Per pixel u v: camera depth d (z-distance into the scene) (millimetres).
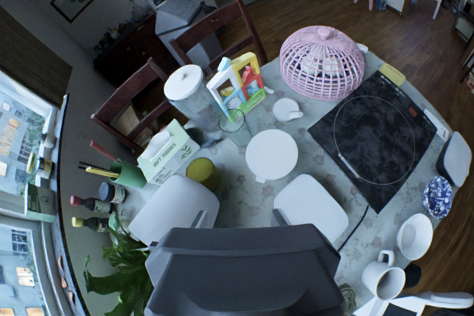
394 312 237
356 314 330
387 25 1331
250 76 445
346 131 405
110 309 368
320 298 50
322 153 457
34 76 442
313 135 429
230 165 525
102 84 1396
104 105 672
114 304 399
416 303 174
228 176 516
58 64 671
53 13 752
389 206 352
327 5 1693
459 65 836
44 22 654
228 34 1929
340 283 331
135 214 572
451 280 442
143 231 294
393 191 321
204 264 76
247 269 73
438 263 579
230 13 695
